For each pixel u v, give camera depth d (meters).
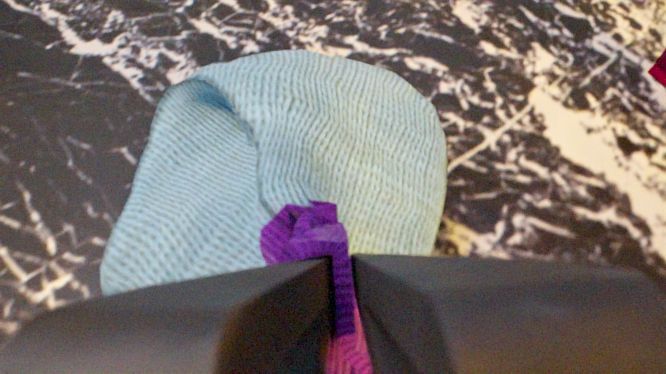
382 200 0.130
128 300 0.050
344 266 0.102
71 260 0.174
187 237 0.119
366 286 0.089
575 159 0.177
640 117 0.182
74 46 0.221
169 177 0.129
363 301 0.097
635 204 0.167
